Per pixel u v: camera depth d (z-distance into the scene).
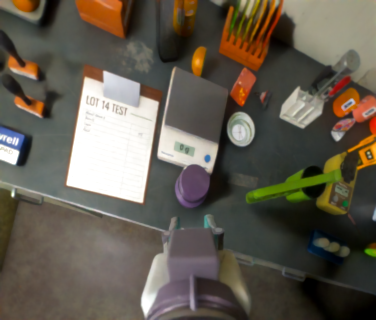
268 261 0.490
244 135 0.466
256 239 0.482
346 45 0.466
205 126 0.404
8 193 1.070
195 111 0.399
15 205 1.137
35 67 0.370
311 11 0.425
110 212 0.414
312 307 1.570
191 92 0.397
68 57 0.397
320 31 0.454
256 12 0.453
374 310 1.697
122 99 0.411
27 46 0.382
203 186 0.356
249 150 0.478
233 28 0.419
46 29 0.389
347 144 0.537
